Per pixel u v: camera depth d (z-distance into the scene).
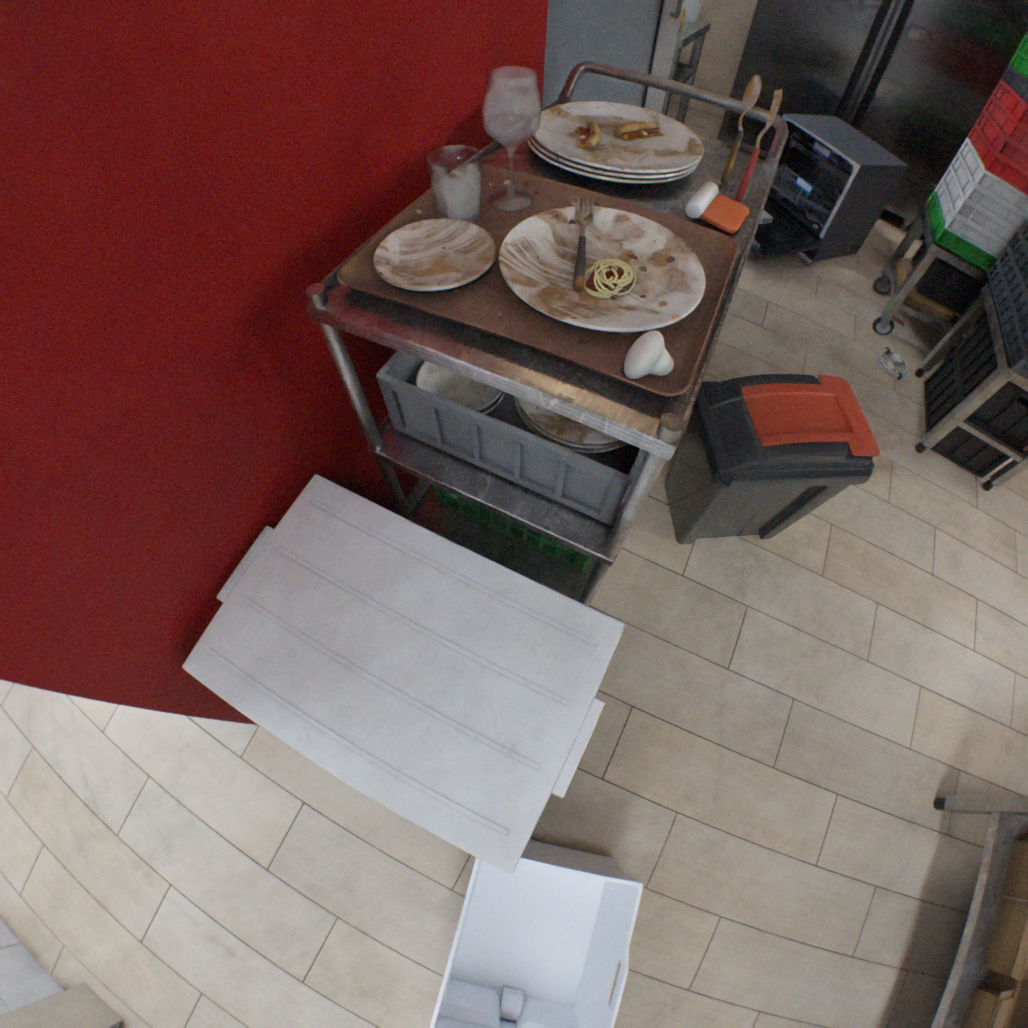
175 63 0.318
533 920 0.970
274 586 0.739
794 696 1.222
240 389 0.628
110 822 0.976
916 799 1.092
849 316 1.936
